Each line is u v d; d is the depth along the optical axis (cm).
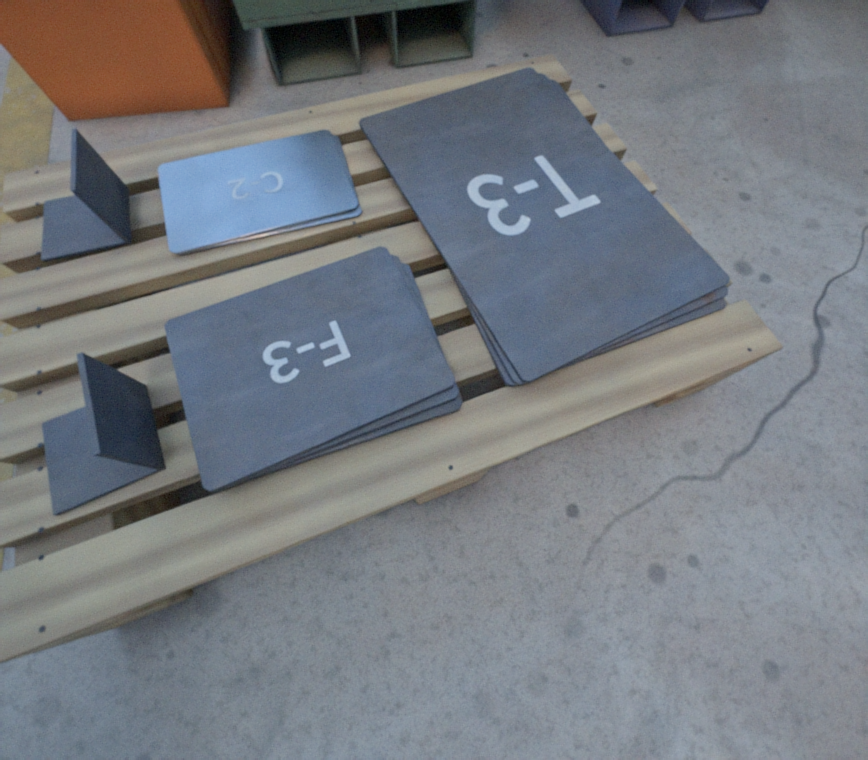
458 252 45.7
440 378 39.0
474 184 49.9
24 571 33.7
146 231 48.8
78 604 32.8
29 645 31.7
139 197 49.9
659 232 47.7
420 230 49.1
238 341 39.9
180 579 33.8
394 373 39.0
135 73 69.6
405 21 89.2
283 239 48.0
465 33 84.8
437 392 38.4
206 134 54.5
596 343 41.6
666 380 42.2
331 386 38.3
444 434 39.3
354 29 75.1
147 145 53.4
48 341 41.9
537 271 45.0
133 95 72.7
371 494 36.9
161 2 61.8
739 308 46.0
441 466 38.0
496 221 47.6
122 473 36.5
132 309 43.7
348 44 85.3
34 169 51.2
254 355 39.3
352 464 37.9
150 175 51.3
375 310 41.7
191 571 34.0
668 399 52.8
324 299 42.1
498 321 42.3
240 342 39.8
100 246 46.2
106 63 67.6
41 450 38.5
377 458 38.2
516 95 56.8
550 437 39.4
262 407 37.3
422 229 49.2
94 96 71.7
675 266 45.8
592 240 47.0
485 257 45.5
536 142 53.2
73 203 48.5
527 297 43.6
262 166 51.4
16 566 35.7
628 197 49.8
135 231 48.2
